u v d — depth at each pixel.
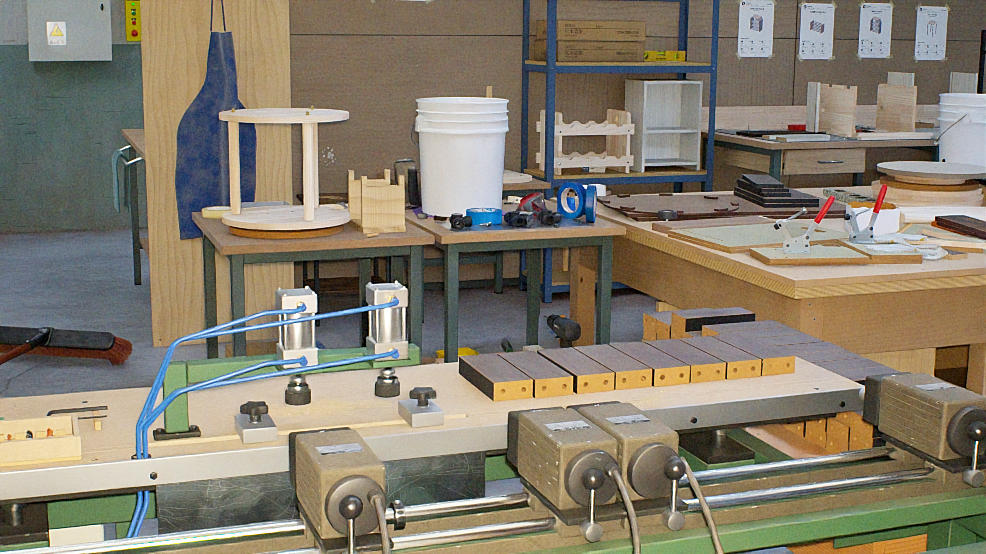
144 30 5.132
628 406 1.633
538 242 3.943
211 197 5.332
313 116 3.650
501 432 1.727
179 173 5.272
